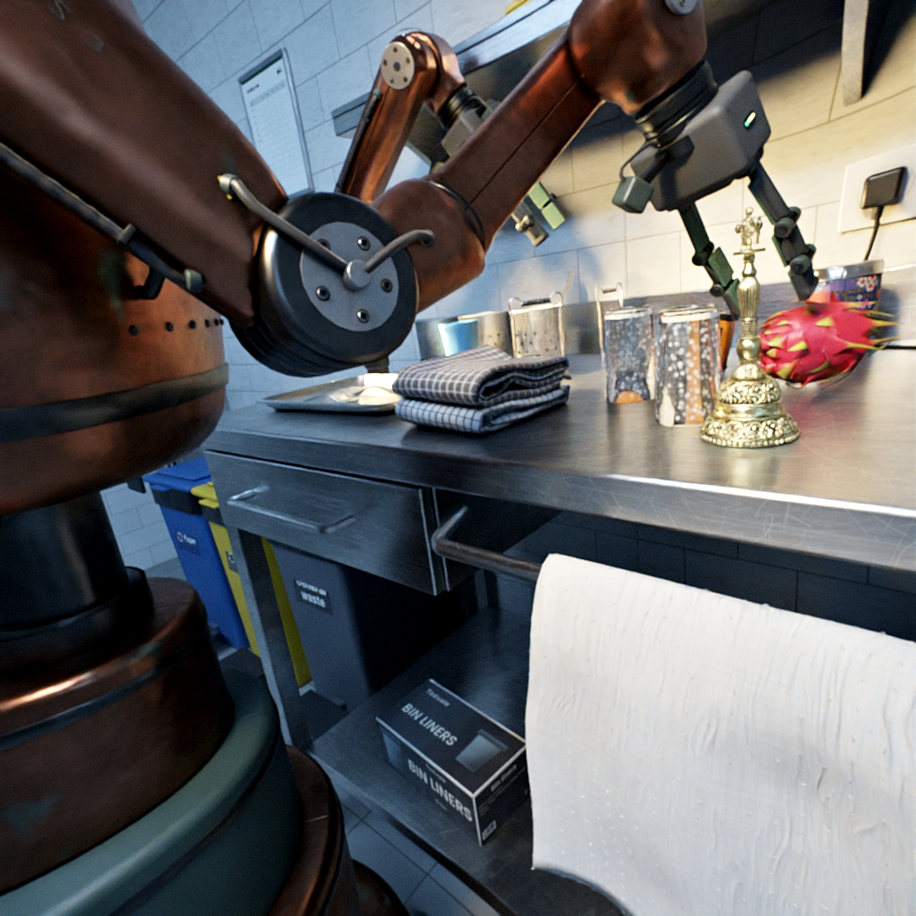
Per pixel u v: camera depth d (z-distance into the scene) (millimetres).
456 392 576
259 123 1575
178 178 284
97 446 386
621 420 574
